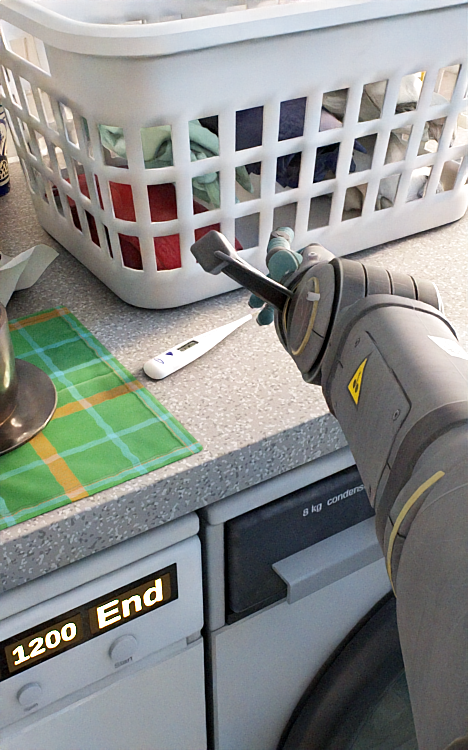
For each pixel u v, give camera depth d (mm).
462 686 216
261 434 659
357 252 901
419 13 760
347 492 763
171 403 692
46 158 1119
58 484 614
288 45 707
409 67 789
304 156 783
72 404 690
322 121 848
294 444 677
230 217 778
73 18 927
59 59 698
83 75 673
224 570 739
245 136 854
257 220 955
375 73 772
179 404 691
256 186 1031
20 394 693
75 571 638
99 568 648
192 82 679
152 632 710
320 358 442
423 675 241
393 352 357
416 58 788
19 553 581
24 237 934
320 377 448
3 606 616
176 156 710
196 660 764
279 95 730
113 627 681
